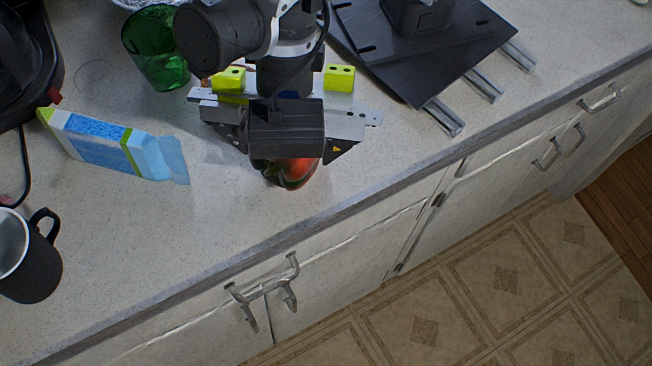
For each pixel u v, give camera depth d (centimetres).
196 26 39.5
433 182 82.9
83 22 73.3
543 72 75.6
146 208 61.1
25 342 52.7
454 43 72.6
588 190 173.5
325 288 105.4
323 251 84.1
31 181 61.4
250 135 45.2
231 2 40.1
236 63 69.0
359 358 143.4
